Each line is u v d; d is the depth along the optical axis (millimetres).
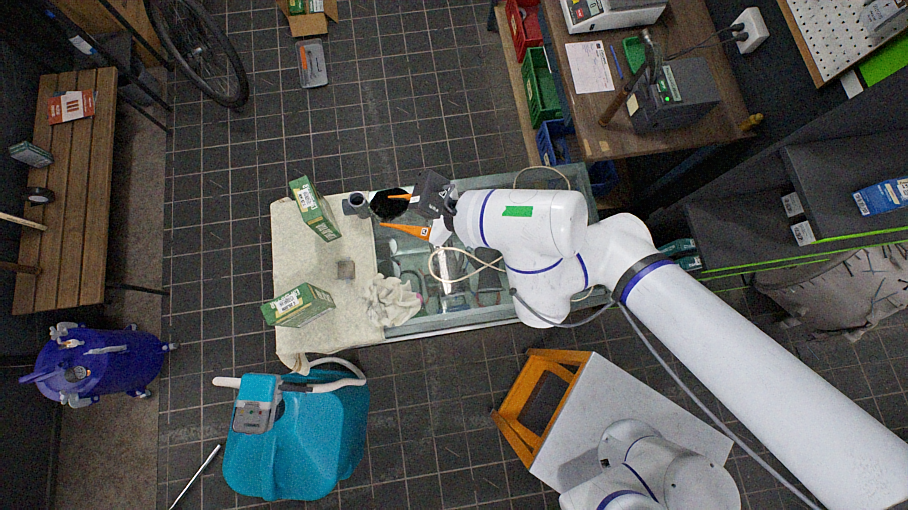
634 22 1331
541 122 1975
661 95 1125
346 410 1400
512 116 2269
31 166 1672
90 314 1884
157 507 1750
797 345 1959
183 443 1818
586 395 1048
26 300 1529
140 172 2156
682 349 485
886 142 842
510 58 2146
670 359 1935
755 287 1919
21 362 1680
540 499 1774
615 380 1058
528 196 531
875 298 1542
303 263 1066
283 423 1228
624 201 1942
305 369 1109
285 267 1062
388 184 2154
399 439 1831
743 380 421
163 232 2074
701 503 733
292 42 2382
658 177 1811
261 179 2154
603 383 1056
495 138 2232
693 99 1123
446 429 1844
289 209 1103
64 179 1659
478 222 566
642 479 779
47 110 1741
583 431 1026
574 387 1054
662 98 1123
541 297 595
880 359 1946
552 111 1887
